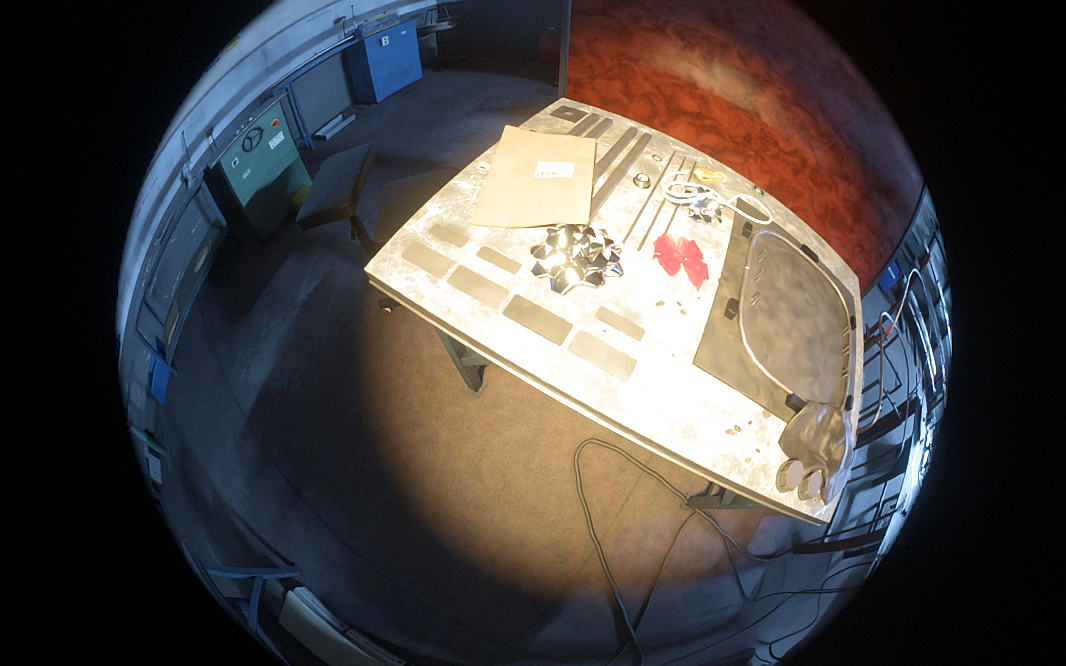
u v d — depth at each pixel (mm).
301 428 1189
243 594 509
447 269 563
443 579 963
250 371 1284
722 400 471
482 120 2095
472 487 1139
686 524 1056
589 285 554
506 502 1118
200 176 909
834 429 394
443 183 1145
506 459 1187
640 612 882
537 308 532
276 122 1129
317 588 830
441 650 769
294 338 1372
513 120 2087
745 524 1020
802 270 582
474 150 1919
